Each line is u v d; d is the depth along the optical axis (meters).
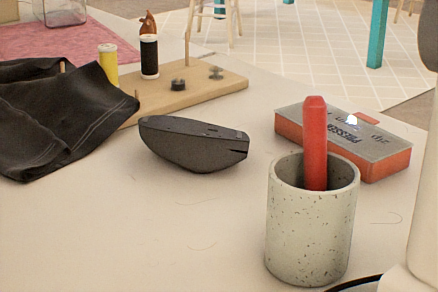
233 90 0.810
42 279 0.466
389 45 3.434
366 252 0.501
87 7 1.217
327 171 0.482
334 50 3.330
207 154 0.605
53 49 0.962
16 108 0.753
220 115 0.746
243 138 0.617
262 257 0.496
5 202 0.565
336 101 0.790
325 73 3.001
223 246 0.509
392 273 0.360
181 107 0.758
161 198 0.575
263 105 0.775
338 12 4.071
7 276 0.468
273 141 0.684
